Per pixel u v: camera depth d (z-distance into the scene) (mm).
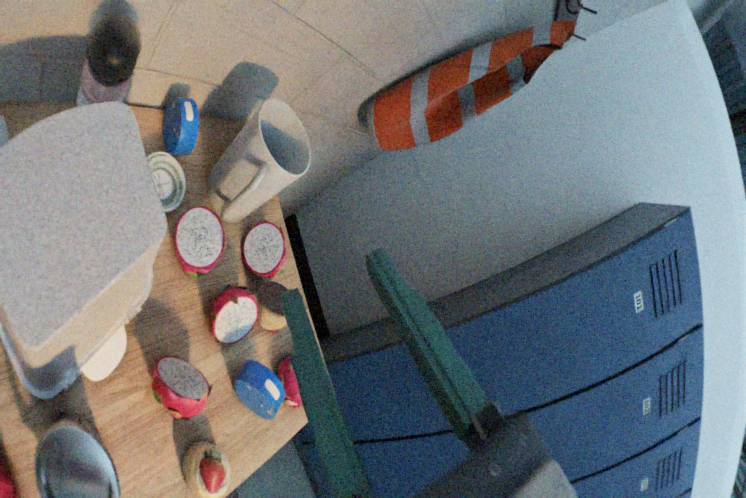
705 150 707
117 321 303
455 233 1324
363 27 584
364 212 1527
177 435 349
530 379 794
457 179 1299
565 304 735
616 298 658
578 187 1053
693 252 516
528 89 1112
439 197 1344
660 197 863
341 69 696
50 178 153
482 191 1252
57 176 161
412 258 1430
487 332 851
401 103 831
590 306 699
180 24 352
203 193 530
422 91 800
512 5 661
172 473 317
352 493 91
